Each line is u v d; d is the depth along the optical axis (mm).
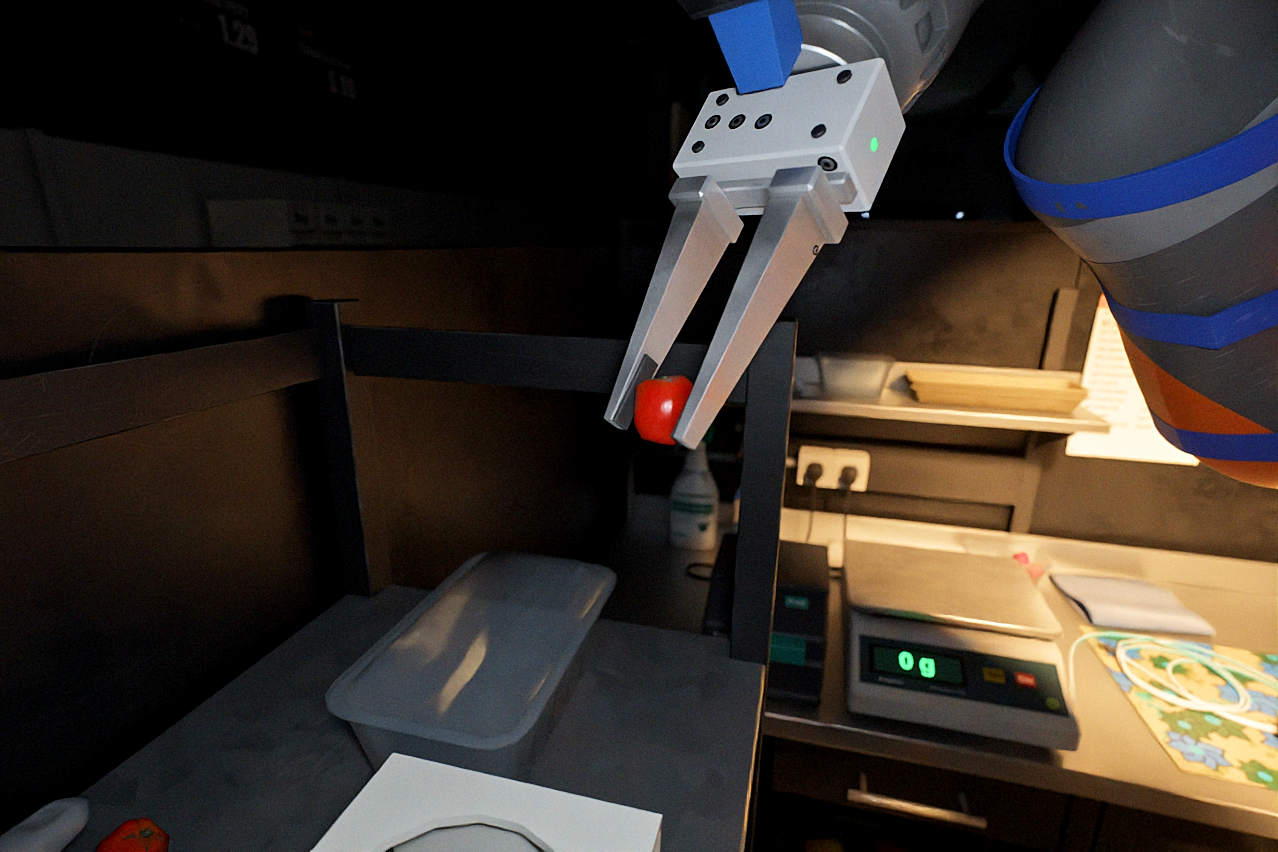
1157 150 302
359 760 394
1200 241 323
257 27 1974
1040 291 1171
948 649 870
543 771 388
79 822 276
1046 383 1151
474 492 822
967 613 898
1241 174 298
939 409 1097
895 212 9131
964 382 1182
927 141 9520
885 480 1315
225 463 457
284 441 508
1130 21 282
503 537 917
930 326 1235
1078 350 1183
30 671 353
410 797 238
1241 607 1146
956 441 1283
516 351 481
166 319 406
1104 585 1183
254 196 2330
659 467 1433
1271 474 415
